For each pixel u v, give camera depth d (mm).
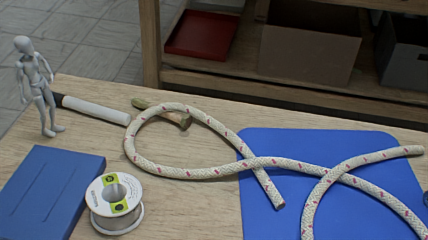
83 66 2181
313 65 1839
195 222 432
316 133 538
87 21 2529
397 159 511
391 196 452
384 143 531
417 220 431
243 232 423
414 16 2426
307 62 1835
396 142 533
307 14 2004
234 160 500
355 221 440
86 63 2202
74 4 2681
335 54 1784
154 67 1898
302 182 476
